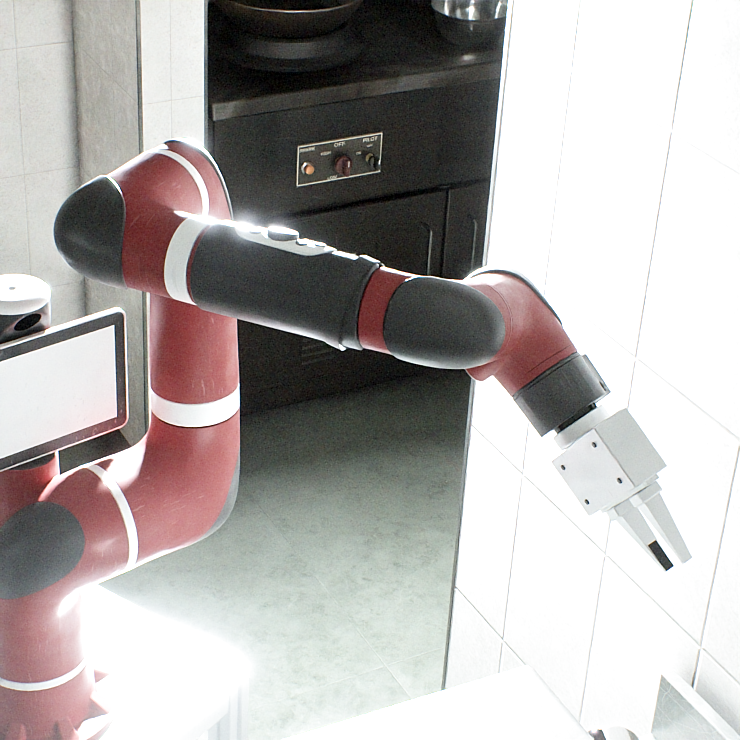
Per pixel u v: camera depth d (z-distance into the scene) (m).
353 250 4.085
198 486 1.990
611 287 2.054
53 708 2.096
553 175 2.117
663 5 1.854
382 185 4.061
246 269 1.628
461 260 4.269
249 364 4.102
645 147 1.935
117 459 1.983
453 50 4.106
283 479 4.044
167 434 1.982
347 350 4.231
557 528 2.289
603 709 2.281
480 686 1.788
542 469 2.292
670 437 2.010
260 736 3.290
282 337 4.110
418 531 3.893
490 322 1.574
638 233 1.982
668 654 2.112
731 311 1.858
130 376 3.848
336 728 1.722
